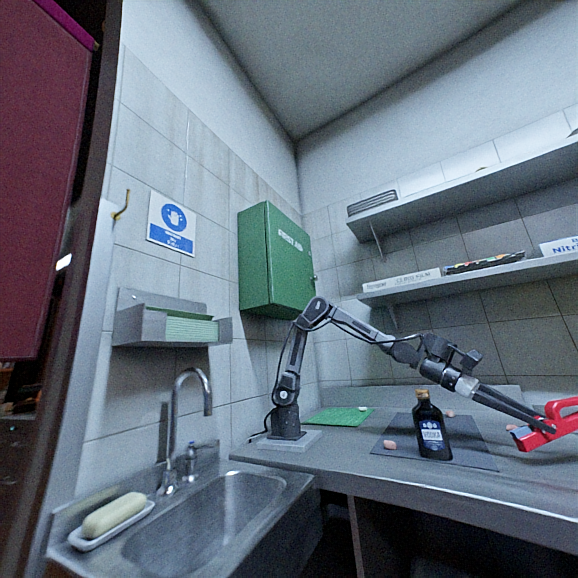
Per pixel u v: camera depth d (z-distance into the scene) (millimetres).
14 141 588
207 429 676
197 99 930
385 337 713
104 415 486
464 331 1030
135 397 538
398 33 1224
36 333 546
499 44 1197
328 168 1556
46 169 621
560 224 953
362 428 817
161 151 735
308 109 1532
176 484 521
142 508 445
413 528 960
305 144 1697
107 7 819
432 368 655
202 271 779
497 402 548
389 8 1141
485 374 970
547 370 892
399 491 466
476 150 1146
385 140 1392
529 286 958
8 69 615
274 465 604
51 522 401
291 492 471
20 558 399
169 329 527
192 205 798
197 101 927
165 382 602
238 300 898
